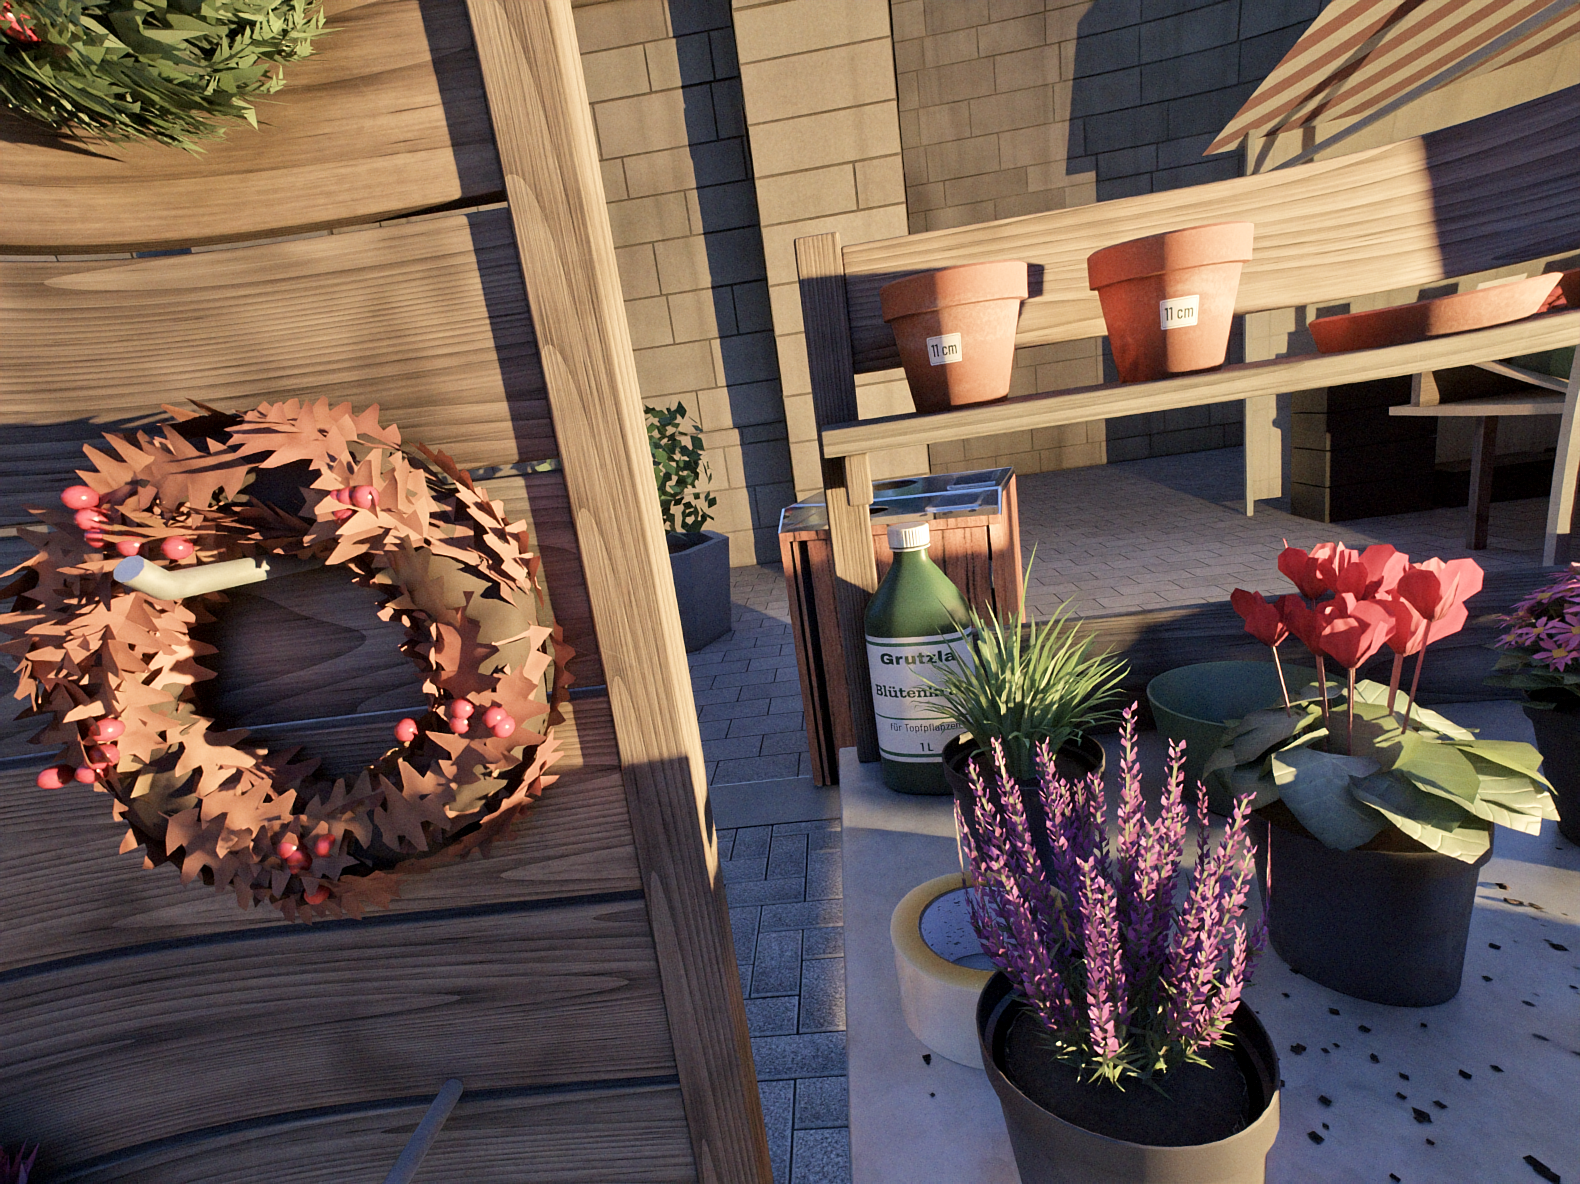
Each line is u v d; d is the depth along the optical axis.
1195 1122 0.314
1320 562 0.459
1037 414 0.595
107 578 0.455
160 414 0.501
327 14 0.445
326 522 0.442
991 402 0.640
